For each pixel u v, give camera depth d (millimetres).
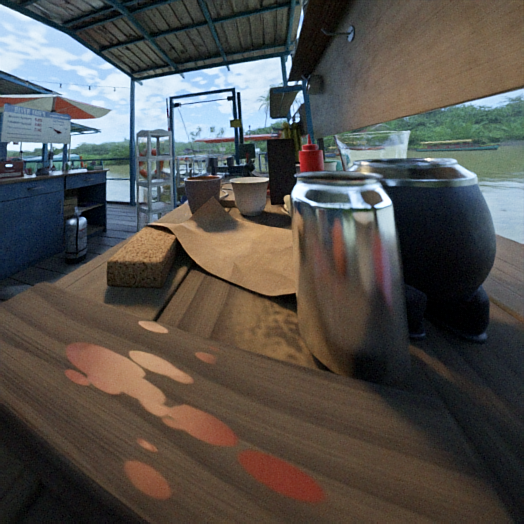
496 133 33168
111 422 80
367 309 100
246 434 74
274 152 513
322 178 165
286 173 503
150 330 128
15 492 69
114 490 61
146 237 263
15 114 1990
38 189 1781
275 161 509
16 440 78
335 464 64
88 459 68
